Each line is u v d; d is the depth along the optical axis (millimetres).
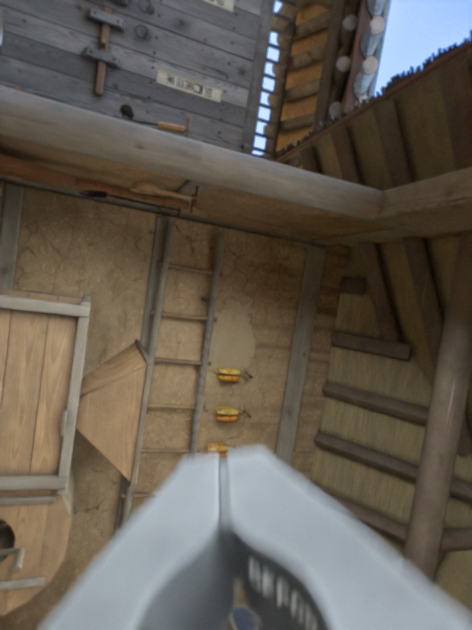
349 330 3091
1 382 1673
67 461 1752
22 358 1688
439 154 2030
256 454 93
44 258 2366
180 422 2743
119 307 2530
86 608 61
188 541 71
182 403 2732
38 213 2330
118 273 2505
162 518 77
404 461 2776
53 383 1737
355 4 3170
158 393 2671
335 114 3017
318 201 1718
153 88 3145
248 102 3426
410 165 2216
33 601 2570
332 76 3179
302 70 4123
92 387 1839
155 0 3082
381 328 2816
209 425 2812
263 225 2566
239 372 2708
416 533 1914
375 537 2941
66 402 1762
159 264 2477
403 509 2838
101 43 2958
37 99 1340
